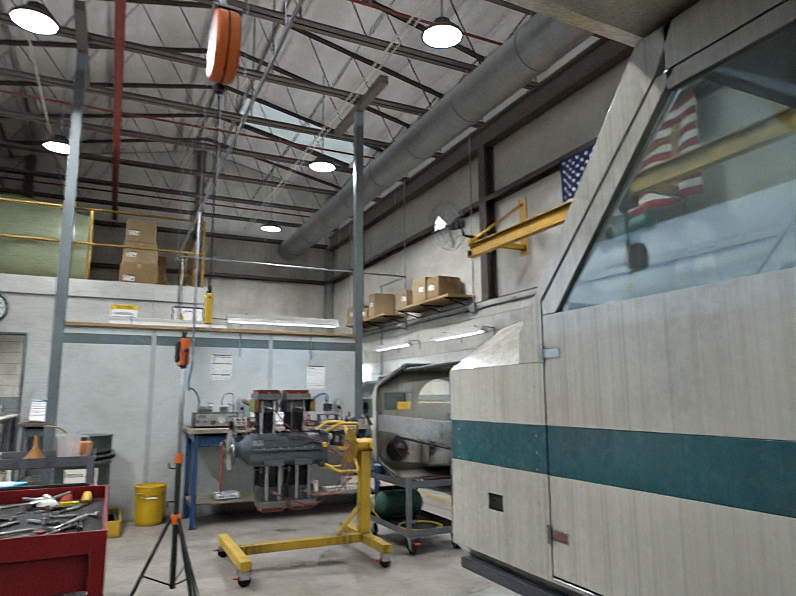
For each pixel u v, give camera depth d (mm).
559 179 6913
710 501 1081
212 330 6405
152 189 10721
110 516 5613
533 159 7378
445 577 3979
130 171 12484
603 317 1347
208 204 11931
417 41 8336
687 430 1133
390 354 10454
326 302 13809
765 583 983
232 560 4010
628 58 6068
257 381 6551
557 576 1428
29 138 10877
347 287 13051
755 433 1014
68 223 5974
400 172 8227
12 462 2877
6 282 7840
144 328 6128
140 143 12072
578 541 1373
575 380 1415
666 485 1168
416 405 3054
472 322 8123
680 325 1162
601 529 1312
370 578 3965
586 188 1423
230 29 3117
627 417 1266
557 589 1473
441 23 5197
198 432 5557
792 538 949
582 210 1430
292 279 13502
